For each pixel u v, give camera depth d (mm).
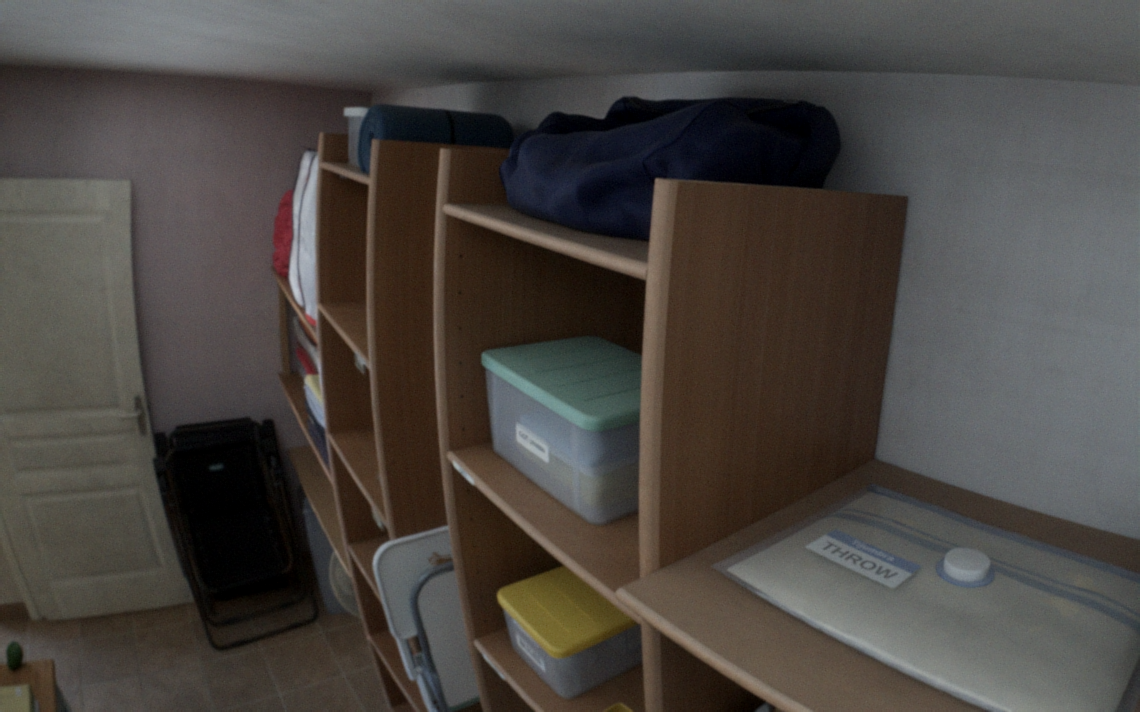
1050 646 545
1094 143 900
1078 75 867
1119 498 873
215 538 1748
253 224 2194
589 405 894
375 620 1768
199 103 1890
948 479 1025
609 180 806
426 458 1393
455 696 1305
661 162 796
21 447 1083
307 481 2179
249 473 2046
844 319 943
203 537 1696
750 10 728
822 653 574
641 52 1107
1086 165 907
